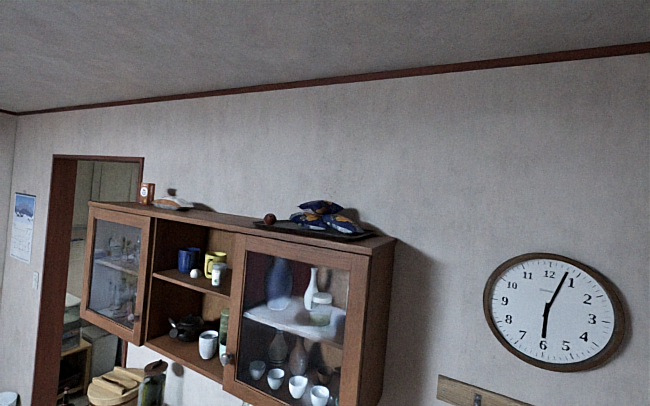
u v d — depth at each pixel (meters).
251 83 1.267
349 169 1.084
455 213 0.918
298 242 0.833
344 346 0.767
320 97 1.150
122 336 1.190
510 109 0.864
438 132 0.950
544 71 0.830
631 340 0.729
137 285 1.159
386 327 0.971
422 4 0.669
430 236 0.949
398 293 0.987
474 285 0.887
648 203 0.725
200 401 1.372
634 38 0.724
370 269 0.760
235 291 0.934
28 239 2.228
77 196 2.534
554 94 0.818
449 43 0.819
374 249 0.751
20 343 2.227
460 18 0.707
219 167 1.377
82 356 2.808
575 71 0.799
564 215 0.798
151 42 0.971
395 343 0.985
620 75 0.758
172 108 1.545
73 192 2.201
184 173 1.484
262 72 1.137
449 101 0.939
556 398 0.790
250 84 1.280
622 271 0.741
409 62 0.951
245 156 1.309
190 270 1.190
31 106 2.123
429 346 0.937
